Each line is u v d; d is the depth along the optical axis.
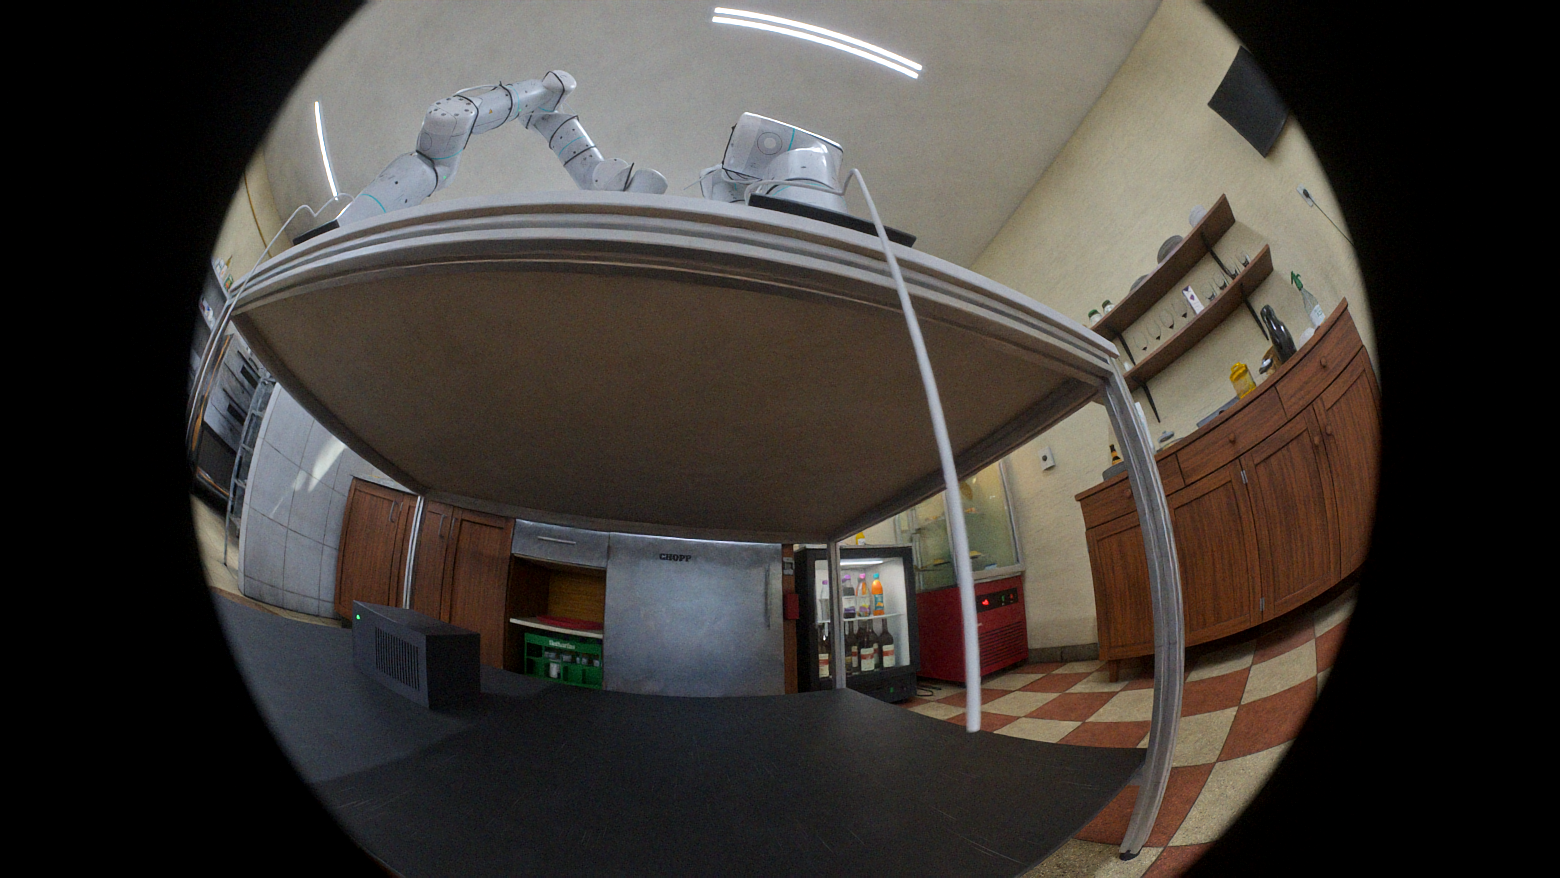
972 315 0.341
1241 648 0.364
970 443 0.732
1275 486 0.371
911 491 0.971
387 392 0.460
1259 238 0.426
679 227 0.279
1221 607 0.489
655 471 0.827
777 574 1.553
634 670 1.198
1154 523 0.331
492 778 0.253
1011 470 2.207
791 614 1.452
